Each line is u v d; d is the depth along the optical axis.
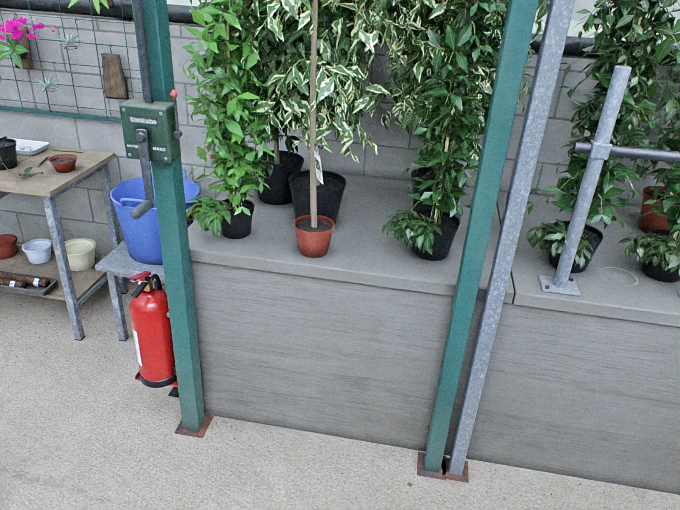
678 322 1.717
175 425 2.234
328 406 2.157
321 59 1.666
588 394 1.922
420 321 1.894
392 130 2.490
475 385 1.873
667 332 1.756
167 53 1.536
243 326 2.036
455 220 1.935
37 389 2.368
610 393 1.905
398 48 1.751
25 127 2.798
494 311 1.722
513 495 2.030
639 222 2.243
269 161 2.147
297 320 1.981
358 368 2.040
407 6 1.694
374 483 2.043
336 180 2.130
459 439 2.003
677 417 1.906
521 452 2.103
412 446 2.185
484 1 1.522
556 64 1.356
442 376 1.871
